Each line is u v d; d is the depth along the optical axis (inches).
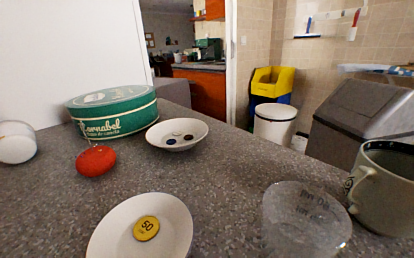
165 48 273.96
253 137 11.62
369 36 48.43
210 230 5.87
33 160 10.81
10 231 6.11
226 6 57.44
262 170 8.53
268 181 7.80
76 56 16.07
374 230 5.11
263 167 8.73
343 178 7.50
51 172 9.49
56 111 16.45
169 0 196.58
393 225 4.39
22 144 10.23
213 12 76.92
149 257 4.93
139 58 19.89
